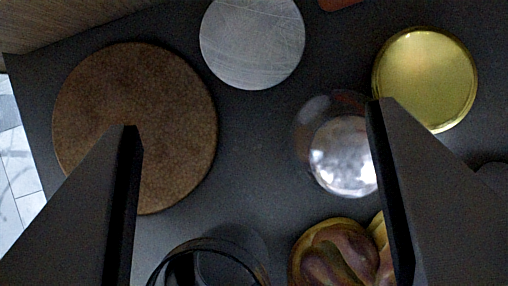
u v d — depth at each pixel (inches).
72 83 23.23
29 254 3.20
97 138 23.26
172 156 23.09
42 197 61.73
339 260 22.13
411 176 3.35
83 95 23.22
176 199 23.16
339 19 23.03
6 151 61.77
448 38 20.55
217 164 23.62
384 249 21.62
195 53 23.47
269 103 23.37
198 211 23.76
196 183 23.08
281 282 23.67
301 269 22.13
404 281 3.17
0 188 62.02
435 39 20.60
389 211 3.31
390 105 3.82
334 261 22.02
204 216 23.76
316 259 21.90
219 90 23.48
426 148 3.50
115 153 3.75
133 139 3.87
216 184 23.66
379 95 20.81
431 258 2.93
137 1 21.82
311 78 23.21
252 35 21.70
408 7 22.82
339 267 21.98
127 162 3.73
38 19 19.54
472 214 3.10
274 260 23.65
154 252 23.97
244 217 23.65
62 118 23.33
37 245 3.25
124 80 23.08
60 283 3.04
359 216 23.34
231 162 23.58
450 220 3.09
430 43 20.62
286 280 23.66
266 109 23.39
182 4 23.42
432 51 20.63
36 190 61.74
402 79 20.75
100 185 3.55
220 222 23.72
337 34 23.06
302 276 22.16
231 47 21.77
